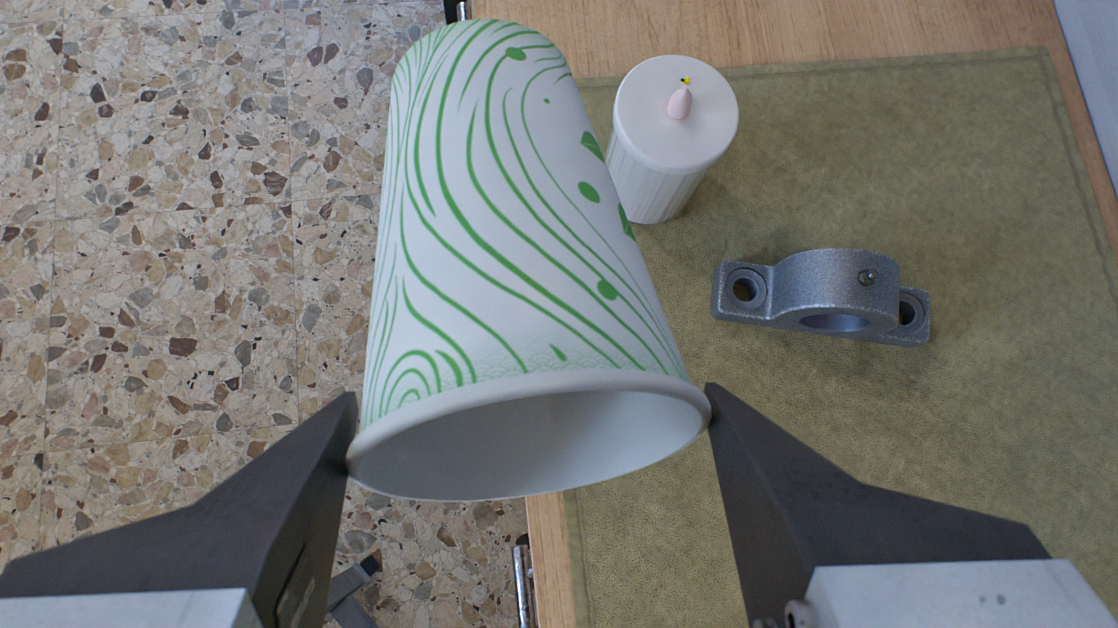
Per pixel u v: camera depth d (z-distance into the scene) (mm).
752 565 125
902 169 481
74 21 1276
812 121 485
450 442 181
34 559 100
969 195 480
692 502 418
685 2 505
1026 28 519
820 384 440
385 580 1085
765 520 117
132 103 1246
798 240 463
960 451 436
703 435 428
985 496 430
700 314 446
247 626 94
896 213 473
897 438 435
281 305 1177
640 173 389
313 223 1215
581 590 402
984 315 460
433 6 1334
